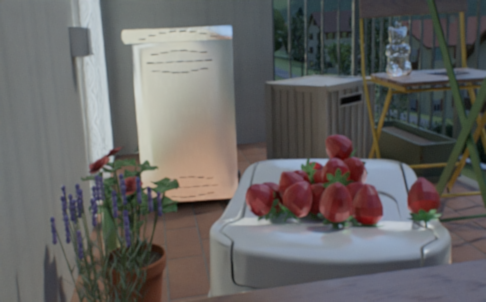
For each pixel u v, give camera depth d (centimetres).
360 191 50.5
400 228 48.8
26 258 97.7
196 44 190.5
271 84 235.7
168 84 192.6
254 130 315.8
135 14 291.0
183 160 198.2
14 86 97.6
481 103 109.2
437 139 232.5
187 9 295.8
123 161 122.8
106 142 279.3
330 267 42.7
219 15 299.7
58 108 138.8
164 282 143.9
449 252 44.7
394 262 42.1
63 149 141.7
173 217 194.1
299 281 43.4
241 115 312.6
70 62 164.2
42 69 122.8
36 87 115.3
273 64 312.2
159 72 191.6
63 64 151.4
